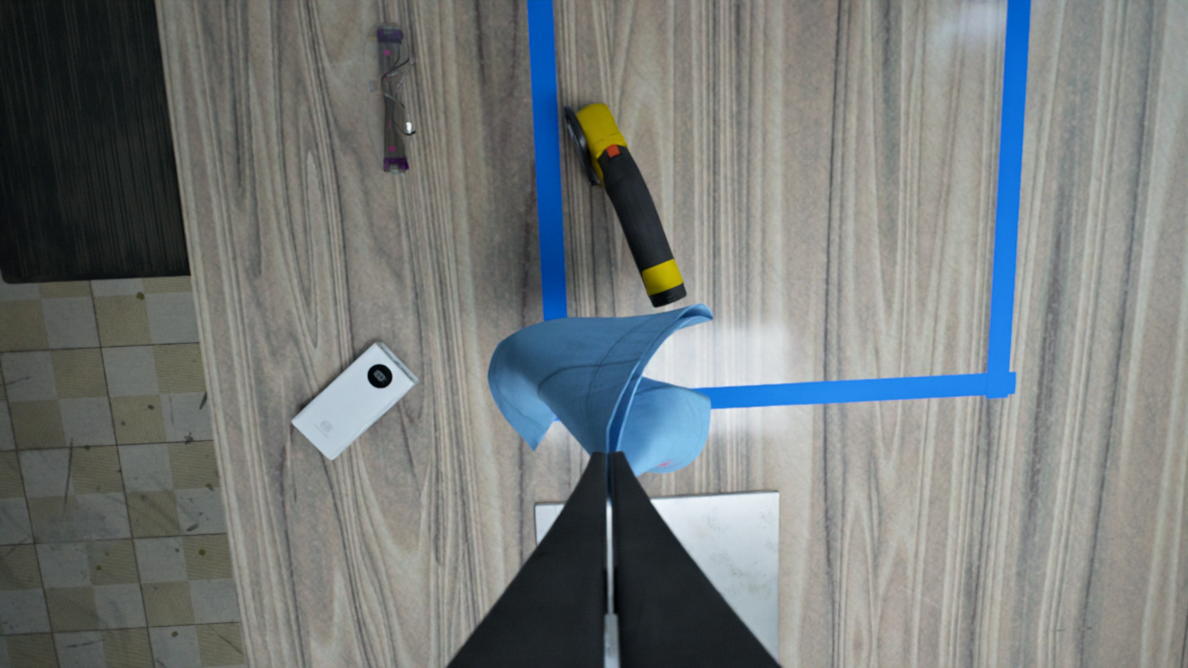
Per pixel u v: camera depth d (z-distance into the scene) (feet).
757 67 1.981
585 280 2.058
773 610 2.228
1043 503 2.244
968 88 2.018
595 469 0.523
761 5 1.954
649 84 1.976
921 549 2.250
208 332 2.032
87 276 4.773
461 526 2.165
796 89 1.996
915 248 2.088
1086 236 2.106
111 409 4.946
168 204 4.721
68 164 4.646
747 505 2.165
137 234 4.741
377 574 2.178
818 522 2.218
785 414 2.154
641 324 1.192
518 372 1.159
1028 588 2.292
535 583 0.375
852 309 2.110
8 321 4.813
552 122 1.979
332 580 2.175
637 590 0.366
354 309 2.041
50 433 4.954
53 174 4.654
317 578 2.171
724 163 2.021
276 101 1.937
